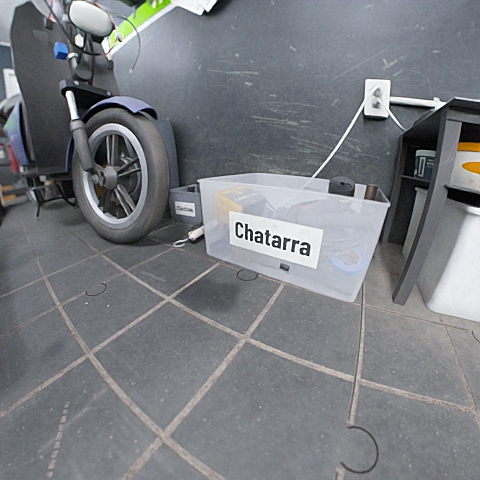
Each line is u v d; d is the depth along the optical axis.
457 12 0.254
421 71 0.373
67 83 0.354
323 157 0.634
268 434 0.147
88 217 0.550
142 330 0.269
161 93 0.875
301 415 0.164
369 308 0.319
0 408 0.112
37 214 0.831
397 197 0.528
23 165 0.688
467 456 0.089
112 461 0.106
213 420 0.159
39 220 0.821
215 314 0.316
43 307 0.275
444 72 0.340
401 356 0.216
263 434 0.147
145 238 0.609
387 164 0.534
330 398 0.179
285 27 0.501
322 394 0.185
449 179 0.217
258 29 0.544
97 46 0.512
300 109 0.608
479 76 0.294
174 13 0.655
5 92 1.512
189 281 0.402
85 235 0.624
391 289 0.367
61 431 0.116
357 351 0.237
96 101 0.476
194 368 0.219
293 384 0.200
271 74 0.602
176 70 0.781
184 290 0.373
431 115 0.239
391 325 0.275
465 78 0.316
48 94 0.397
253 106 0.685
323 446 0.131
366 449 0.121
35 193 0.800
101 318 0.279
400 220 0.568
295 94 0.594
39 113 0.373
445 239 0.281
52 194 1.864
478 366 0.169
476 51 0.272
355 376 0.202
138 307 0.316
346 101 0.524
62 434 0.114
